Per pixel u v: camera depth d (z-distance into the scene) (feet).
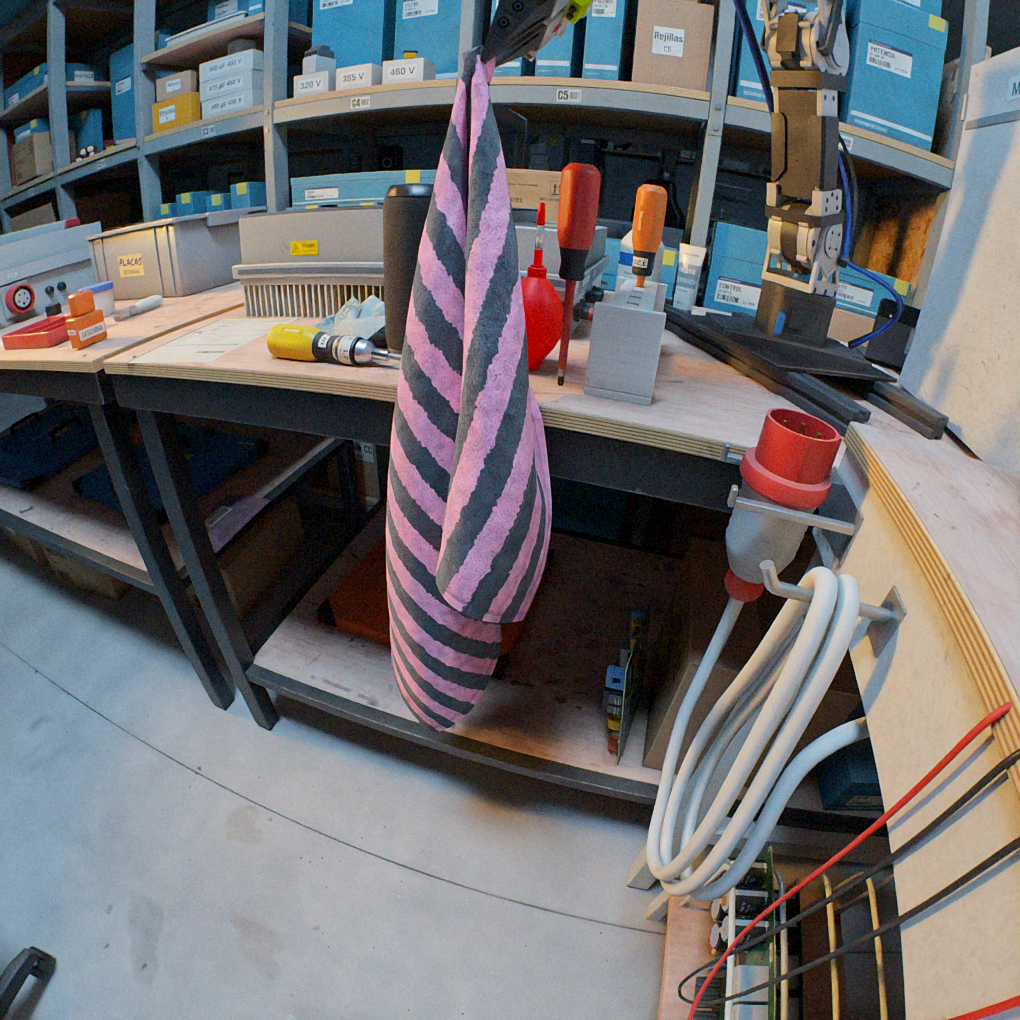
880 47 1.895
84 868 2.219
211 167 7.838
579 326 2.271
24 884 1.992
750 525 1.151
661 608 3.668
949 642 0.610
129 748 2.982
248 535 4.205
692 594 2.462
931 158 2.168
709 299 3.272
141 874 2.304
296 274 2.090
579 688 3.052
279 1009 1.882
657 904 2.330
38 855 2.176
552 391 1.515
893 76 1.977
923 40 1.747
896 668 0.744
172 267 2.818
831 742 0.869
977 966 0.327
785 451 1.023
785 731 0.868
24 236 2.949
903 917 0.471
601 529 4.560
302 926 2.283
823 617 0.783
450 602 1.349
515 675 3.107
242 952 2.092
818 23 1.039
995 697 0.467
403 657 1.755
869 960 2.092
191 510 2.277
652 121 3.412
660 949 2.309
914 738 0.635
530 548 1.358
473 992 2.102
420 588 1.514
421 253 1.095
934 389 1.767
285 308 2.236
